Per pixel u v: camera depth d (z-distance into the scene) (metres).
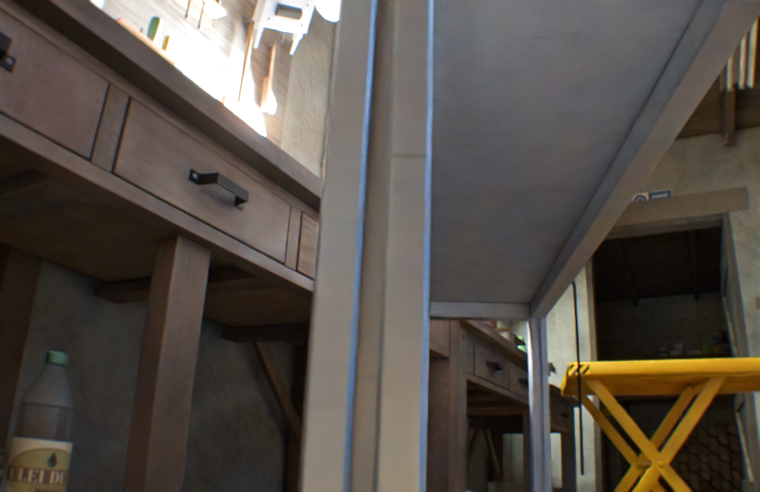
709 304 6.769
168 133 0.944
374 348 0.218
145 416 0.891
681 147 4.586
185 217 0.962
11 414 1.153
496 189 0.933
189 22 1.821
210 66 1.892
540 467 1.387
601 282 6.830
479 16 0.579
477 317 1.518
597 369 1.711
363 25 0.258
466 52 0.632
